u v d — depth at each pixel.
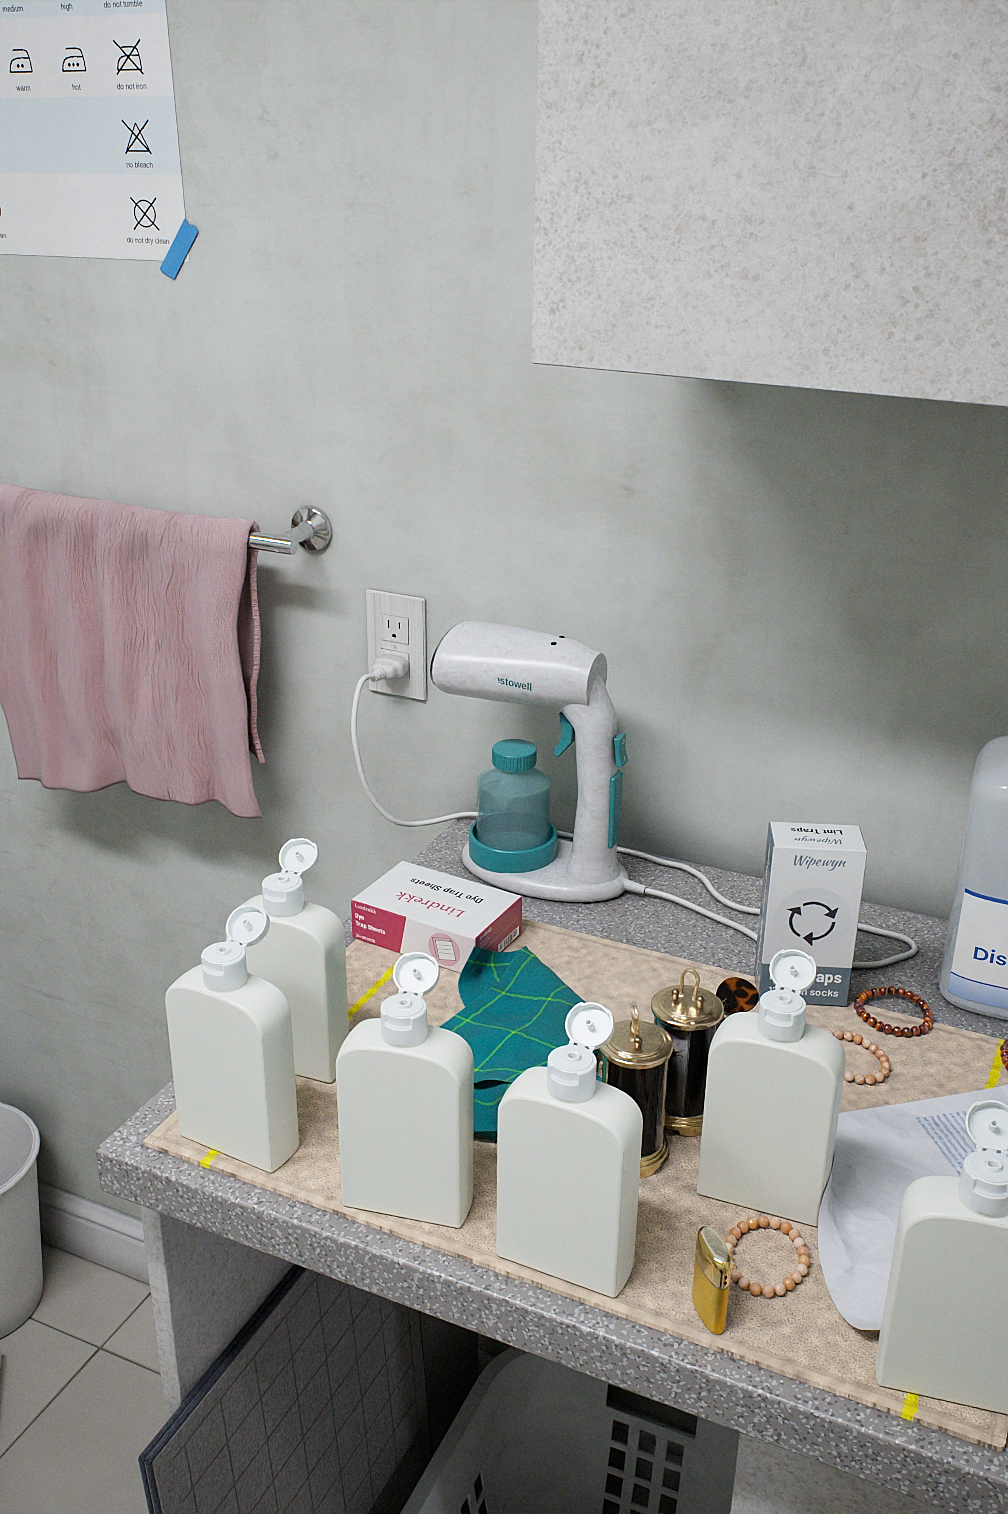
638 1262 0.949
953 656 1.275
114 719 1.629
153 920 1.848
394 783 1.596
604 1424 1.714
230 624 1.499
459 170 1.299
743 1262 0.950
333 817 1.653
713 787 1.427
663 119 0.908
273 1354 1.301
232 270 1.438
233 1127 1.022
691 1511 1.693
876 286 0.892
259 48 1.337
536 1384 1.713
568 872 1.390
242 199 1.404
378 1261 0.963
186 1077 1.027
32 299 1.557
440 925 1.251
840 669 1.324
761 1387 0.864
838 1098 0.942
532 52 1.232
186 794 1.614
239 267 1.434
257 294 1.436
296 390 1.459
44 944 1.959
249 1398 1.272
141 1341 2.038
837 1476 0.913
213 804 1.726
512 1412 1.702
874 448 1.236
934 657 1.282
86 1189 2.131
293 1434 1.354
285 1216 0.990
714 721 1.399
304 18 1.308
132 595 1.552
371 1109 0.950
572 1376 1.714
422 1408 1.621
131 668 1.579
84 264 1.511
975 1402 0.844
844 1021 1.198
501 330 1.340
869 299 0.896
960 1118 1.085
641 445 1.324
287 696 1.614
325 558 1.522
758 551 1.315
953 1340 0.830
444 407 1.395
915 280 0.881
